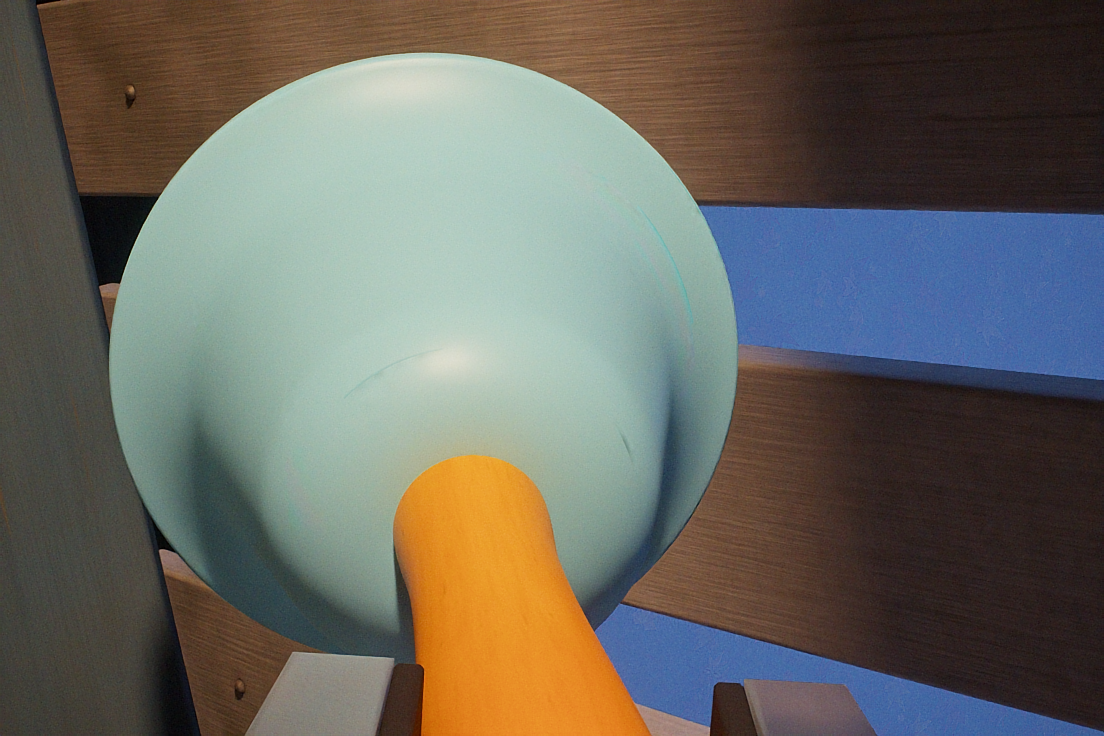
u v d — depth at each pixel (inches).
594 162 9.11
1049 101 19.12
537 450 7.18
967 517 21.33
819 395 22.70
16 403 10.32
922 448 21.61
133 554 10.81
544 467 7.20
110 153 35.87
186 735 11.11
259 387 7.73
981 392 20.77
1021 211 19.78
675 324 9.20
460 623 5.64
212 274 8.83
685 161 23.55
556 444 7.20
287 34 30.00
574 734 4.72
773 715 4.72
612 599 7.55
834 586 23.29
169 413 9.09
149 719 10.95
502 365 7.19
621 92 24.17
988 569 21.27
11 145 10.19
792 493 23.48
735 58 22.44
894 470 22.04
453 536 6.42
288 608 9.51
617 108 24.30
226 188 8.95
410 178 8.51
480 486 6.81
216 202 8.96
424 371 7.15
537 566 6.10
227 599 9.57
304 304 7.82
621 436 7.36
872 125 21.04
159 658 10.96
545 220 8.38
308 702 4.60
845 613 23.25
